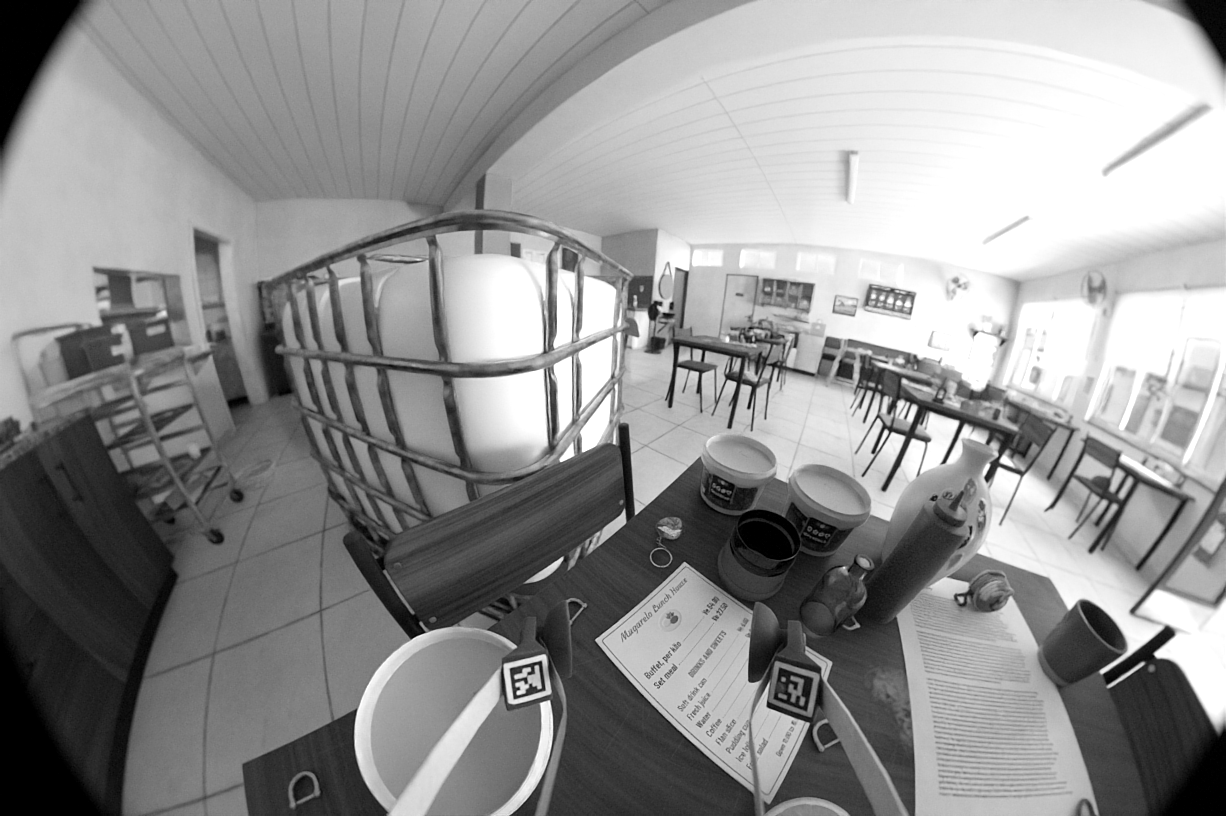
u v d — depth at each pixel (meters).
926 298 3.380
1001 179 0.815
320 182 1.694
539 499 0.350
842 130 1.317
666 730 0.131
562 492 0.381
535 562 0.350
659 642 0.207
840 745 0.094
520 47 0.904
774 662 0.069
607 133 1.988
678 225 4.972
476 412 0.423
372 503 0.619
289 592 0.488
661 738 0.125
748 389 3.642
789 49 0.652
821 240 4.157
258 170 0.937
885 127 1.081
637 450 1.940
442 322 0.350
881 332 4.133
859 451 2.022
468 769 0.060
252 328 1.630
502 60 0.985
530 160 2.055
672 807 0.075
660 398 3.032
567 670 0.086
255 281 1.645
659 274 5.821
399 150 1.715
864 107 0.997
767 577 0.234
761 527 0.304
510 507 0.316
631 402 2.851
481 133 1.795
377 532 0.754
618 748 0.117
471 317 0.370
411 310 0.375
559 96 1.272
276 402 1.876
